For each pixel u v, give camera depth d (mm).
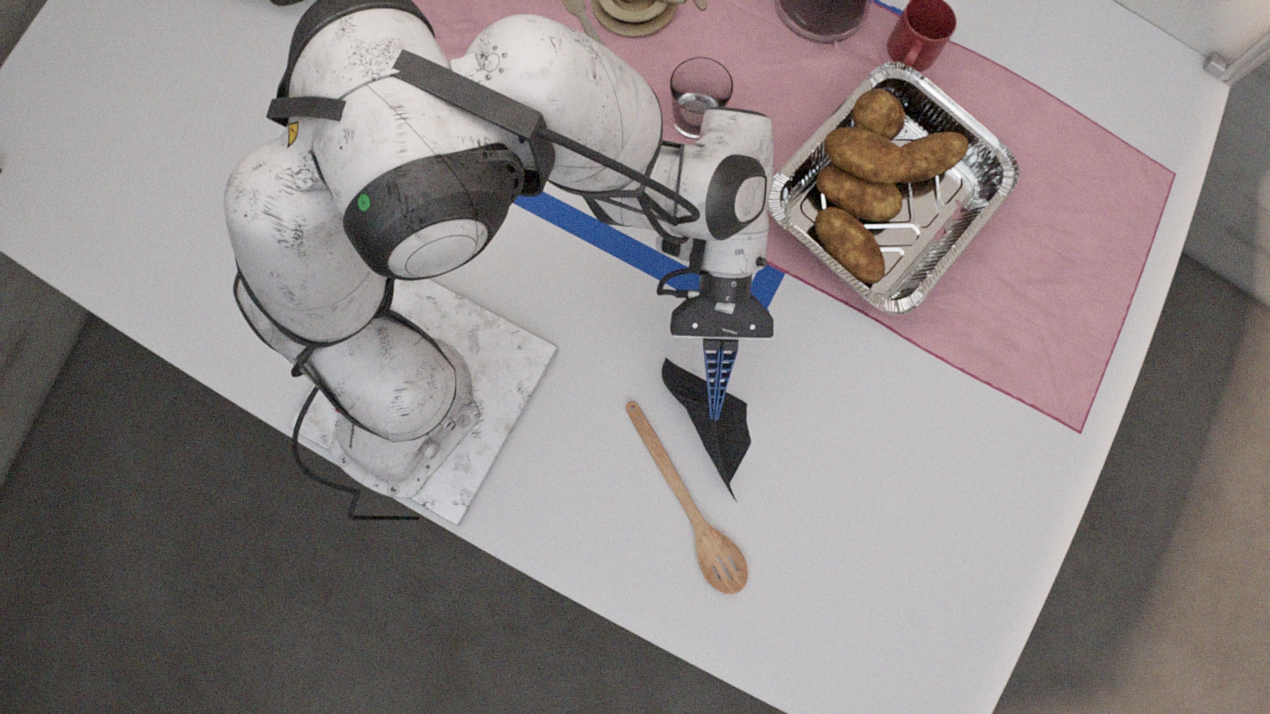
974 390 1198
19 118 1269
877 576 1155
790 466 1180
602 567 1157
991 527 1166
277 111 569
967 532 1165
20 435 2062
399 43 539
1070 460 1182
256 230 566
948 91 1272
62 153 1257
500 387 1179
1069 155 1259
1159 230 1241
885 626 1144
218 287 1219
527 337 1190
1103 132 1267
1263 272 2040
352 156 520
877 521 1168
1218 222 1977
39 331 1971
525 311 1214
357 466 1151
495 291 1219
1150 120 1273
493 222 553
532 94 555
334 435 1158
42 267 1225
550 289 1220
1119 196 1249
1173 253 1235
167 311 1213
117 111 1268
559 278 1222
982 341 1209
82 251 1229
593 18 1291
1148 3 1270
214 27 1292
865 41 1287
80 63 1284
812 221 1233
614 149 629
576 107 576
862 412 1193
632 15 1251
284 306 645
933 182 1245
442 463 1160
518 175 569
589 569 1156
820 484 1176
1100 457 1183
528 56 551
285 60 1281
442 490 1155
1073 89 1279
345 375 793
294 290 620
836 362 1204
